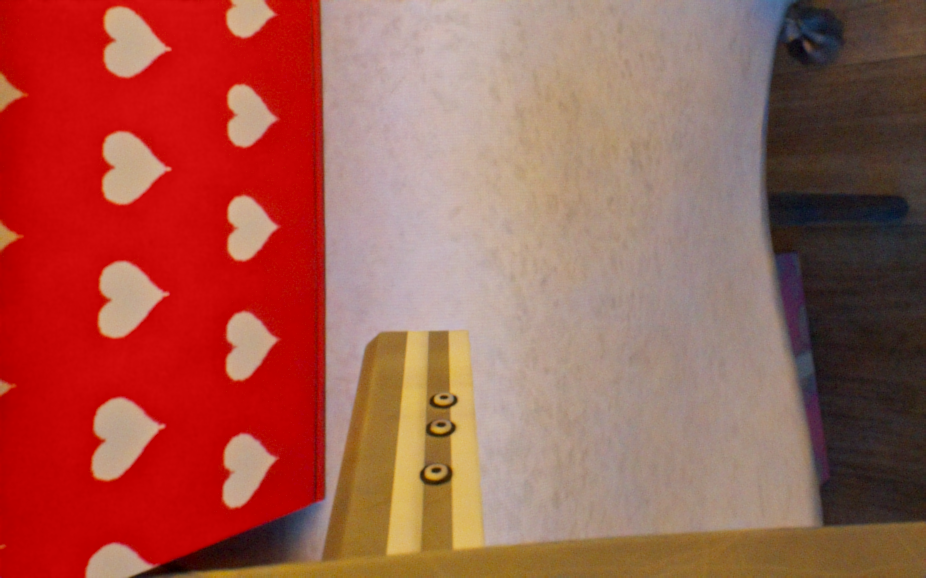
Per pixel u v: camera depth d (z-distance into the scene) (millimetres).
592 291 240
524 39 230
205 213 208
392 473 90
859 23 904
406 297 220
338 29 241
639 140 265
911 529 72
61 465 177
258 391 214
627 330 254
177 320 199
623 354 251
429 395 106
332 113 239
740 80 332
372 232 227
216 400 205
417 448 95
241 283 213
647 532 260
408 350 118
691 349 295
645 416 262
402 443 95
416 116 224
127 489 186
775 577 65
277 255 223
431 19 224
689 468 287
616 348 248
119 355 188
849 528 71
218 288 208
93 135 189
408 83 226
